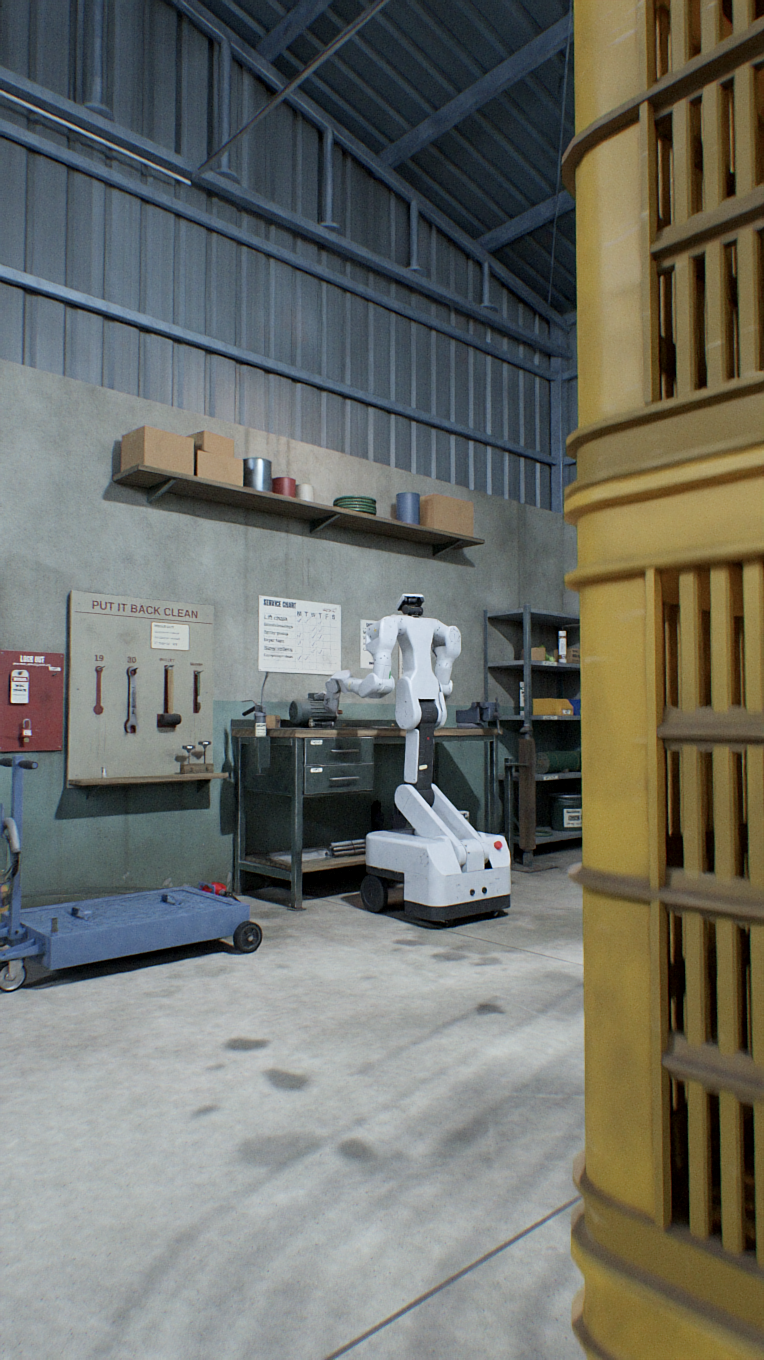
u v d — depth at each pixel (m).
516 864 5.498
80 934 3.008
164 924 3.223
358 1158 1.812
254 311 5.013
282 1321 1.319
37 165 4.184
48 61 4.230
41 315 4.160
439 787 5.742
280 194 5.175
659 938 0.305
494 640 6.181
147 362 4.551
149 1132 1.926
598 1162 0.327
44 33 4.221
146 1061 2.329
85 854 4.083
